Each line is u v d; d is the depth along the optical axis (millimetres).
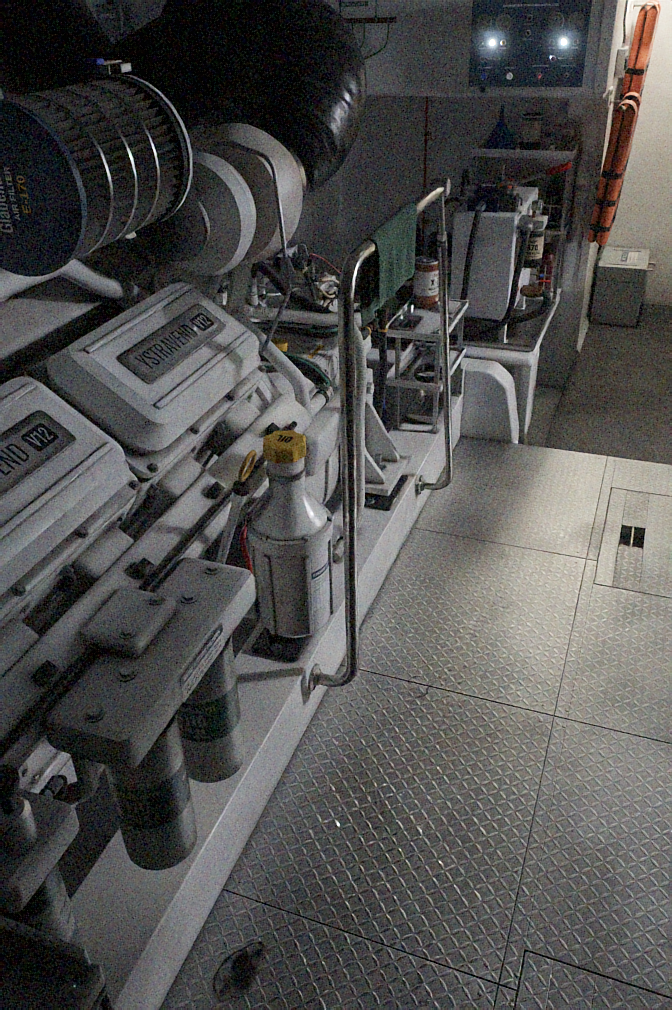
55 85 2370
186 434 1550
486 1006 1604
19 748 1089
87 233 1196
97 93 1250
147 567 1352
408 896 1800
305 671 2115
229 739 1431
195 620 1275
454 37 3474
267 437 1627
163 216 1415
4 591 1126
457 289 3548
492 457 3408
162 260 1888
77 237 1162
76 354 1419
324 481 2577
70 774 1742
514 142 3823
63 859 2173
